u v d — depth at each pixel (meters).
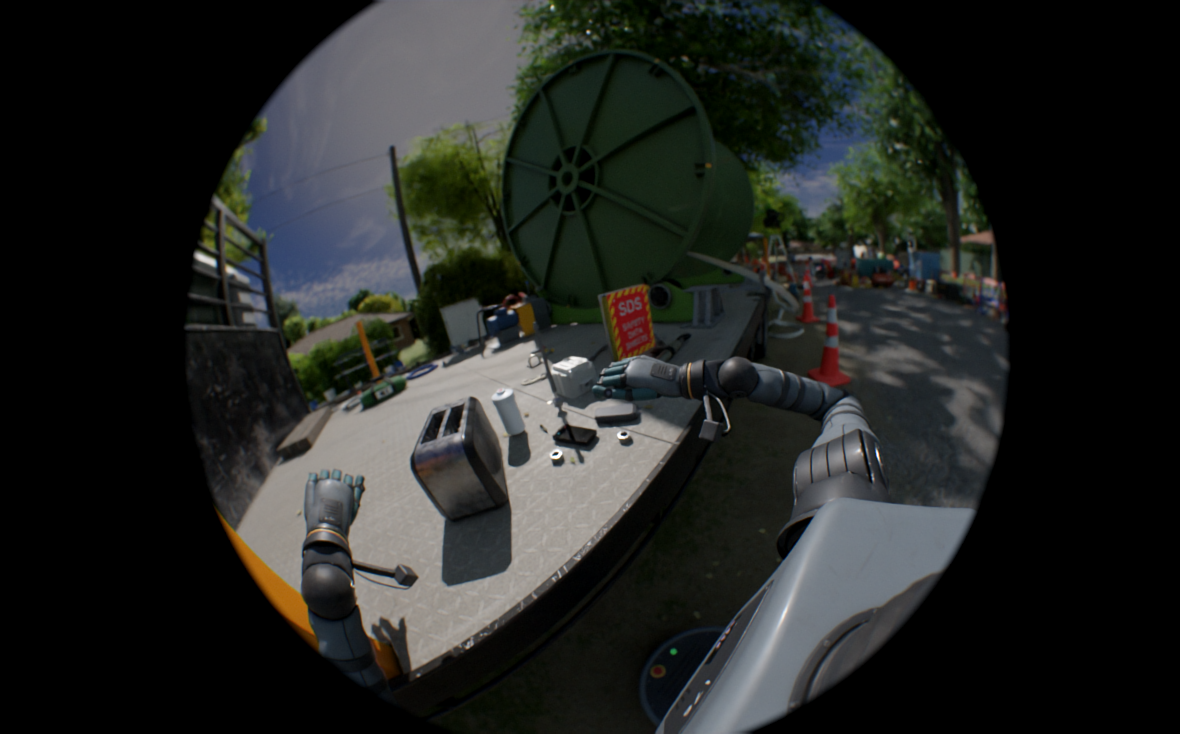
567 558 0.291
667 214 1.358
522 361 1.416
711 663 0.064
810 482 0.141
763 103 2.737
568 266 2.122
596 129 1.374
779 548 0.130
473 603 0.208
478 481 0.370
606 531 0.322
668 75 0.875
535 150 1.827
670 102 0.978
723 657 0.055
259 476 0.327
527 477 0.493
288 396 0.865
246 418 0.369
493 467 0.431
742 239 2.648
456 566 0.271
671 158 1.171
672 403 0.669
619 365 0.428
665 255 1.485
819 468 0.141
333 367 4.247
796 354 2.569
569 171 1.655
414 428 0.801
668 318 1.537
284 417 0.738
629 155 1.329
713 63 2.936
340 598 0.065
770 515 0.946
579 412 0.735
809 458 0.160
